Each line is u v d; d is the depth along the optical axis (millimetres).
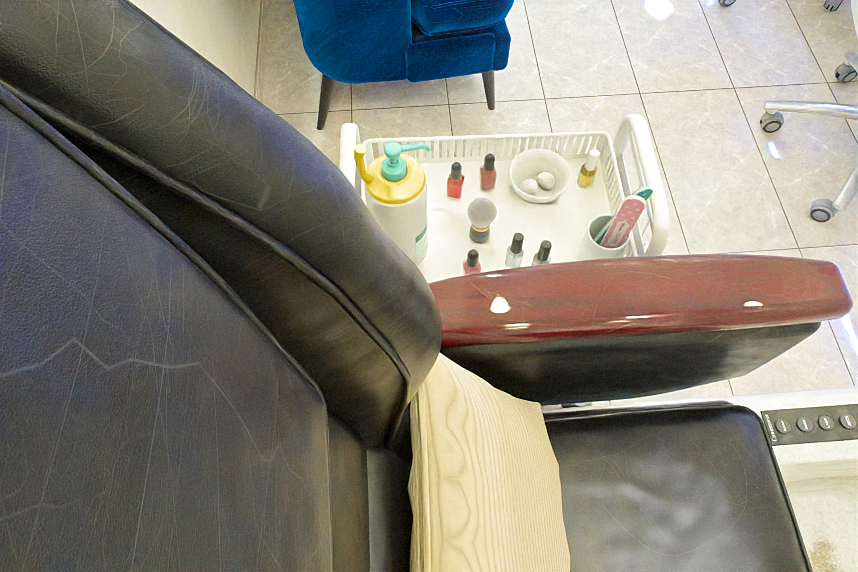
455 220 1079
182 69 278
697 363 891
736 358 886
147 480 201
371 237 389
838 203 1734
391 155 828
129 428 196
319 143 1961
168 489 210
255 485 264
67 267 183
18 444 155
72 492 170
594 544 846
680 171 1909
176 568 208
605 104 2034
